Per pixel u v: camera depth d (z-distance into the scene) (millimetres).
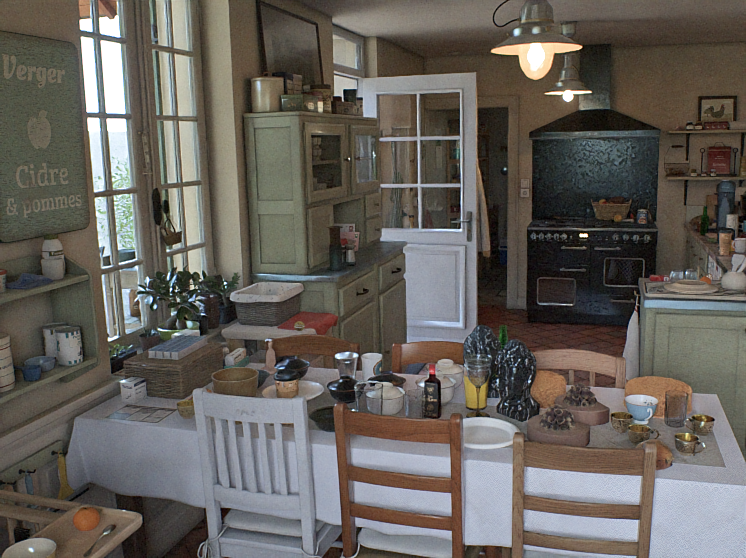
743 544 1841
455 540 2009
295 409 2063
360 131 4280
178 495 2341
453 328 5683
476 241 5518
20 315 2230
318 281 3581
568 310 6466
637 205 6714
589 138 6266
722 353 3475
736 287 3541
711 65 6322
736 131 6180
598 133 6237
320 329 3340
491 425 2254
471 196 5468
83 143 2448
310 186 3578
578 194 6854
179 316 2975
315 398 2548
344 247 4059
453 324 5690
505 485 2001
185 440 2291
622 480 1900
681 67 6397
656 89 6492
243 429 2106
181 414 2367
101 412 2455
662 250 6725
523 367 2249
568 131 6309
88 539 1663
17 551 1548
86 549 1620
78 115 2417
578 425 2118
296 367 2707
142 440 2344
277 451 2108
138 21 2972
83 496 2501
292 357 2768
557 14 4776
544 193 6946
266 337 3222
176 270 3136
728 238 4727
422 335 5796
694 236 5849
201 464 2202
